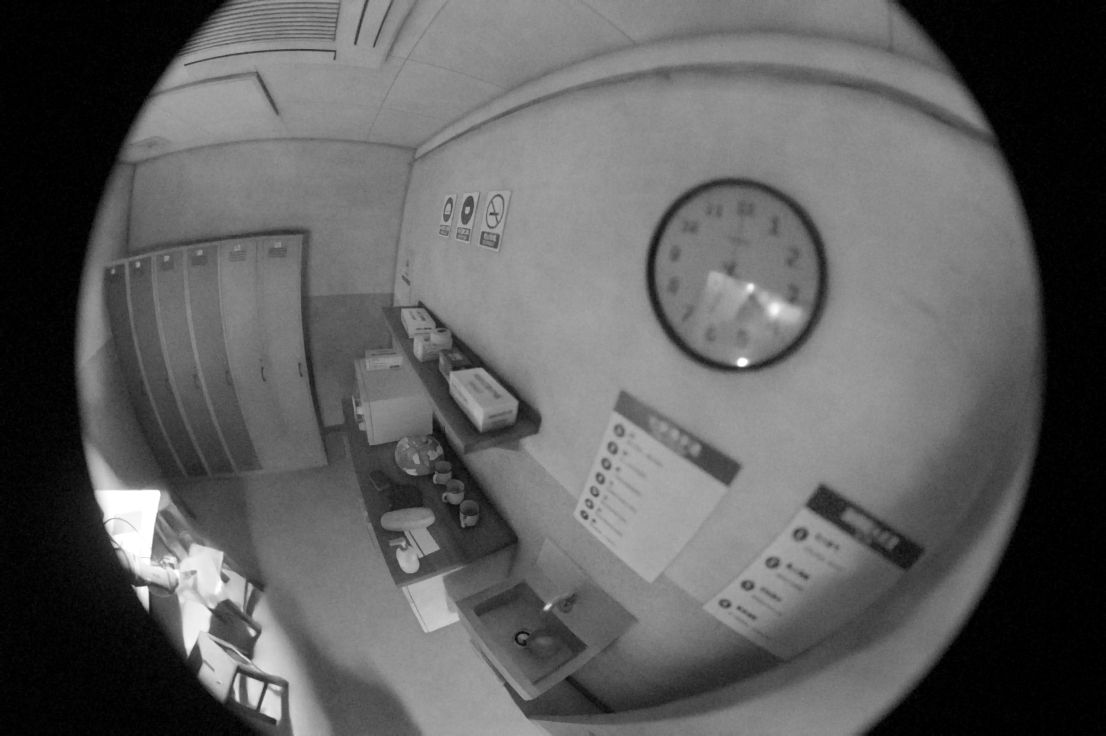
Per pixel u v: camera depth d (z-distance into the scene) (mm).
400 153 1726
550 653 631
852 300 286
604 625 702
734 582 423
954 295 140
